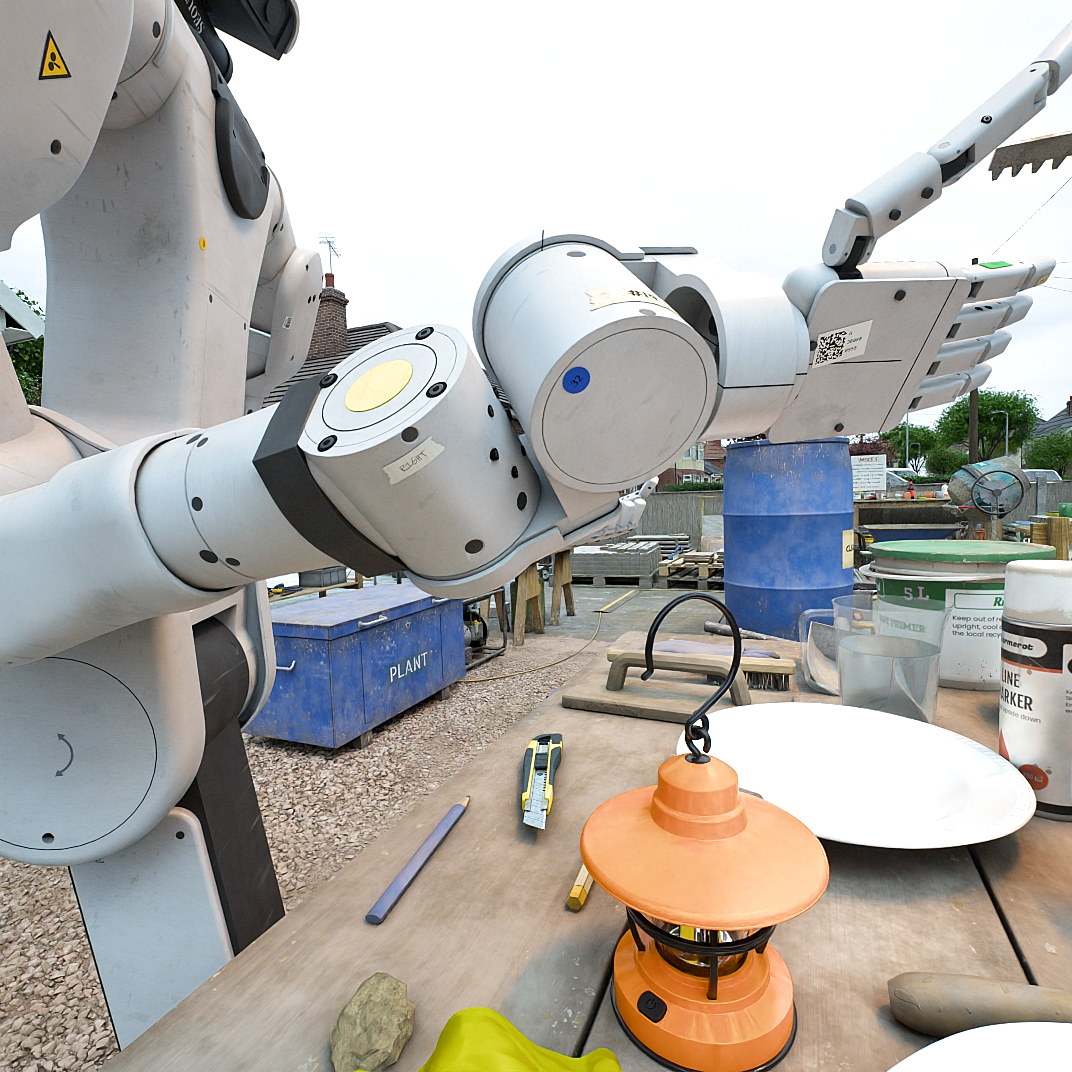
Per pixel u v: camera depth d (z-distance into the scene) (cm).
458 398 22.0
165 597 27.7
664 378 22.8
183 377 43.1
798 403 28.7
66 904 166.3
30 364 2691.5
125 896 44.7
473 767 64.4
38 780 38.5
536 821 50.4
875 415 30.8
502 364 25.2
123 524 26.1
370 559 27.2
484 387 23.7
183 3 43.7
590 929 39.8
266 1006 34.4
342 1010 31.6
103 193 40.1
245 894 49.6
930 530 626.7
